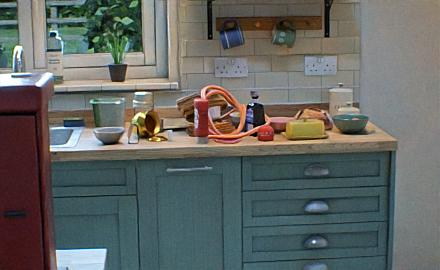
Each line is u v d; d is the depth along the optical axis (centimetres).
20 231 150.3
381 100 379.3
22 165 148.2
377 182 325.1
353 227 327.5
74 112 366.3
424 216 391.1
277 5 366.7
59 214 316.5
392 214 326.1
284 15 367.8
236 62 368.7
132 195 317.6
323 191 323.8
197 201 321.0
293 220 324.9
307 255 327.9
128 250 321.3
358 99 377.4
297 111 374.8
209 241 324.3
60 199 315.5
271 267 327.5
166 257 323.9
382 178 324.9
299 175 322.7
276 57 370.8
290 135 322.7
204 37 366.5
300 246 327.8
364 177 324.3
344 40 372.0
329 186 323.7
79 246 320.2
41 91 146.9
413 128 383.0
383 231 328.9
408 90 379.6
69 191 315.3
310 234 327.3
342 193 324.6
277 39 359.5
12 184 148.7
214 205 321.9
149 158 311.8
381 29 373.5
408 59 377.0
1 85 146.5
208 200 321.3
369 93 378.2
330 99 363.4
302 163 321.9
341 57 373.3
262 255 326.3
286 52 370.8
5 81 152.5
